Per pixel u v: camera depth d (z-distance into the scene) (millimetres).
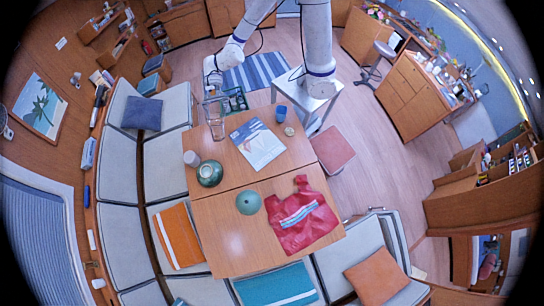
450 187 1078
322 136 1225
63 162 393
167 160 1096
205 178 744
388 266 682
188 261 810
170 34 2002
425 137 1767
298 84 996
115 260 475
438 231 1031
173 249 830
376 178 1531
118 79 927
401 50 1960
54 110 295
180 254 823
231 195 764
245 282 765
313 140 1208
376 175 1543
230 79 1995
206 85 699
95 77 682
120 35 928
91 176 592
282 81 1018
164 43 2149
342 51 2384
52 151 295
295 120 928
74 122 520
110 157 746
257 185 786
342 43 2311
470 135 1468
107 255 439
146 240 920
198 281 783
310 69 643
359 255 863
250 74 2031
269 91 1921
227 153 845
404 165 1590
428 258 1093
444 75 950
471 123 1386
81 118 599
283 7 2641
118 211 684
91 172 602
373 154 1636
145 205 953
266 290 763
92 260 381
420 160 1619
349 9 2294
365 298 575
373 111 1871
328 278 815
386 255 768
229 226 707
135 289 482
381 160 1610
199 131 893
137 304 408
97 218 504
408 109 1427
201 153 842
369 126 1776
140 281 562
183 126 1222
